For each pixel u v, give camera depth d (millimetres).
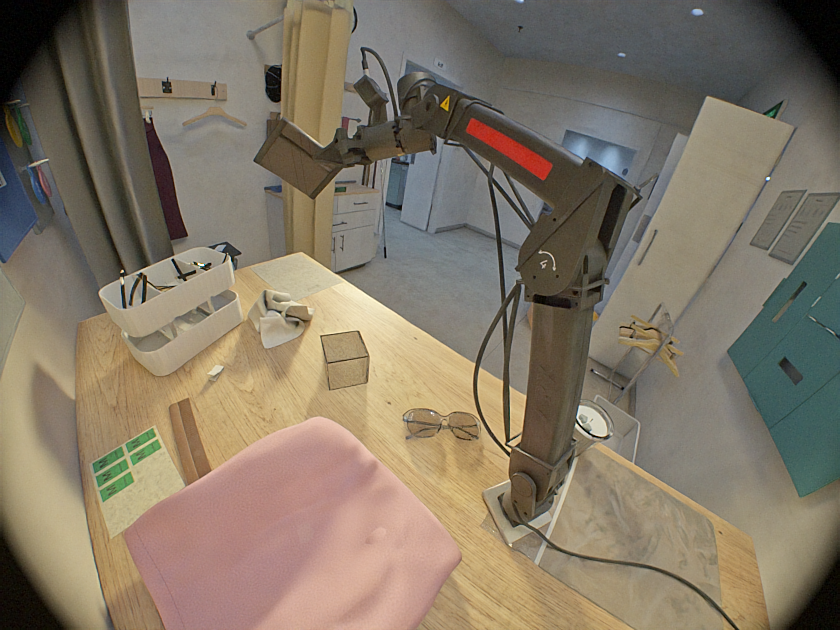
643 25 1459
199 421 373
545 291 223
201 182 1463
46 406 237
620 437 1486
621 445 1413
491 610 250
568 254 198
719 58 1383
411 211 4107
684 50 1517
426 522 288
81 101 379
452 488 385
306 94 988
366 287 2445
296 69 943
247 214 1851
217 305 566
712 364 1002
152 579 184
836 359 390
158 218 775
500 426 498
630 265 1730
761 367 649
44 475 180
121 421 323
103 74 381
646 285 1705
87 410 313
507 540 319
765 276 834
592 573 289
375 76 2001
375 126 359
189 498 234
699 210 1315
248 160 1641
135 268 683
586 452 469
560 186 203
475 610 249
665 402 1282
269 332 551
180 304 412
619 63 2223
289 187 1269
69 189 449
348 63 1758
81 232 510
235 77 1264
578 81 2755
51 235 423
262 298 567
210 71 1141
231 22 1057
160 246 807
